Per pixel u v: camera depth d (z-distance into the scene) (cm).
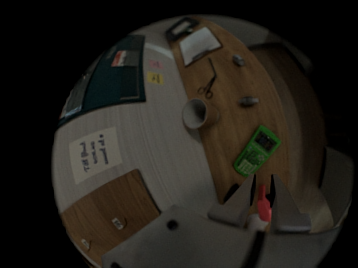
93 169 9.7
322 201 45.0
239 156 30.7
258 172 30.1
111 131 13.3
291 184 83.7
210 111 23.6
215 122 32.1
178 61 26.1
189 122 28.9
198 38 12.5
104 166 12.2
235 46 11.3
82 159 7.1
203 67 23.4
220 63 19.3
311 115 38.8
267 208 21.2
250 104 21.7
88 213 6.1
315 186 56.1
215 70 22.1
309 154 57.0
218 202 49.2
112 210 11.5
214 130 34.5
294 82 33.4
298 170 72.9
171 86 27.5
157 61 18.9
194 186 35.3
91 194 8.0
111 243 8.0
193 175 35.4
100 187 10.2
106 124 11.9
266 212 21.1
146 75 17.7
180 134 31.5
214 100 28.9
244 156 29.3
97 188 9.6
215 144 36.8
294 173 77.7
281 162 23.4
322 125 30.8
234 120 28.3
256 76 16.2
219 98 27.5
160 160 24.9
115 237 9.7
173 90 28.5
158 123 24.4
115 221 11.3
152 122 22.8
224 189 43.1
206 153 41.3
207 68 22.9
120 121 15.0
